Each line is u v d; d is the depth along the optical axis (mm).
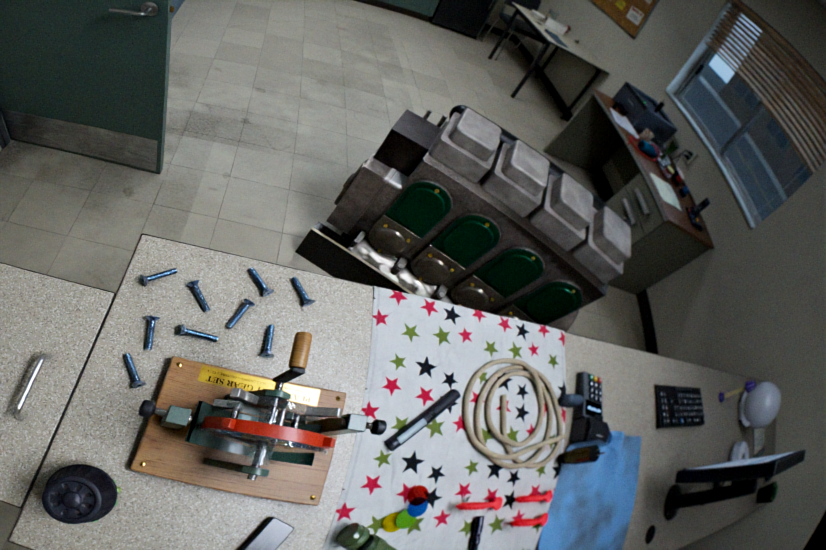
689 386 472
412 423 585
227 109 2437
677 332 1106
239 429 445
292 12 3275
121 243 1918
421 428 574
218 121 2373
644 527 302
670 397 471
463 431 572
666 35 1133
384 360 669
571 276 956
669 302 1233
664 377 518
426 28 3291
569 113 2492
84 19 1430
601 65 1930
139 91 1679
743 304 624
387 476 547
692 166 1114
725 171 832
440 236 1316
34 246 1922
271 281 772
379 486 539
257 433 432
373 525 500
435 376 640
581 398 518
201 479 559
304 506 536
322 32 3063
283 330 716
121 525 537
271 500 548
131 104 1764
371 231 1563
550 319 1094
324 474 547
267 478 552
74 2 1370
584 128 1916
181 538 521
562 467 479
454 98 2584
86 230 1963
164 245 825
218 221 1971
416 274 1521
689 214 1032
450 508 491
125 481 580
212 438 572
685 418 412
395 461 561
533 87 2807
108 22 1411
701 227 957
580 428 496
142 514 547
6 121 2178
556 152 2214
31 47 1644
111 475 586
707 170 980
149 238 835
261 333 715
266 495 536
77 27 1475
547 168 987
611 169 1957
